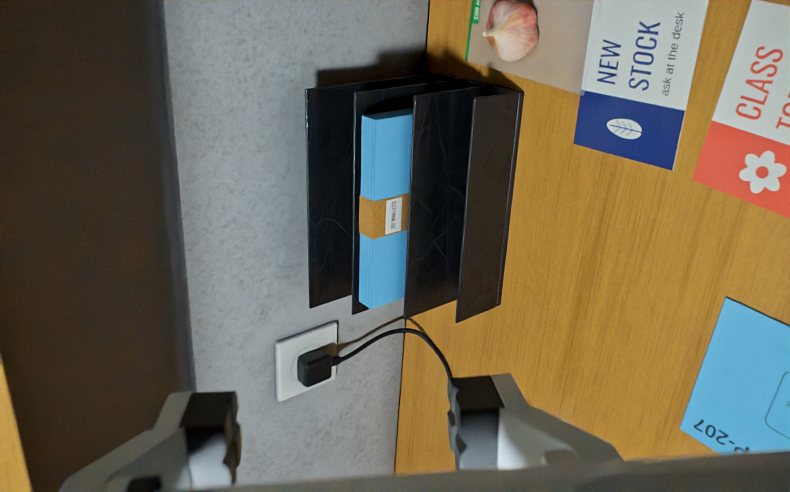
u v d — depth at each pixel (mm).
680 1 530
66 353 654
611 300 649
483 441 144
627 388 658
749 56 500
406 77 724
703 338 583
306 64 681
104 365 684
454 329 846
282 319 787
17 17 526
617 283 639
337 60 702
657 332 617
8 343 616
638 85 574
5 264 589
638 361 641
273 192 713
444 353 873
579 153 638
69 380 667
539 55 648
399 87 673
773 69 489
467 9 706
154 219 659
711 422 592
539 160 678
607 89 597
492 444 145
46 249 606
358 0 690
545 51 642
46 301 623
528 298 734
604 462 110
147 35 591
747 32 497
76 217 611
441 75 748
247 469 843
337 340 856
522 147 691
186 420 141
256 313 760
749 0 492
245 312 750
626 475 105
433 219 709
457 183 713
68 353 656
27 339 625
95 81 578
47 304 625
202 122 635
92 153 599
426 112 652
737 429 574
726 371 570
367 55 723
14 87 542
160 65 607
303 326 811
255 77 651
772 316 532
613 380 669
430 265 731
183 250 677
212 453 141
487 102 643
